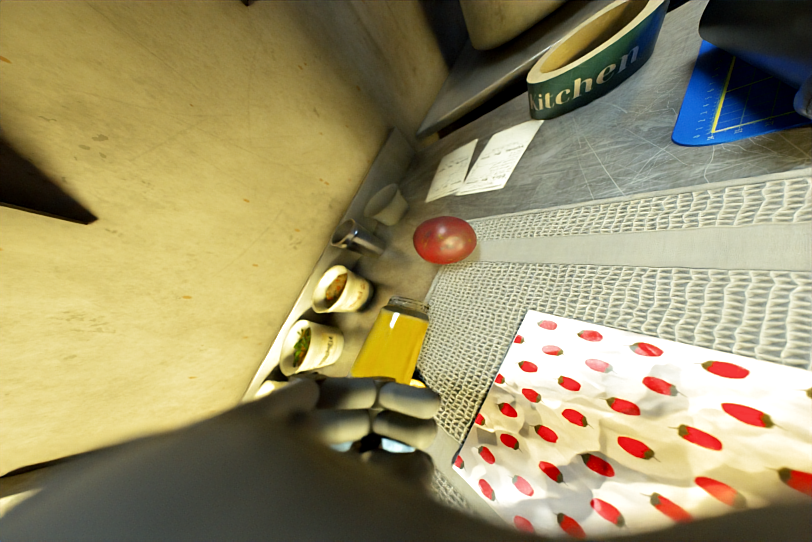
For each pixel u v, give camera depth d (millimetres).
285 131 282
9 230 168
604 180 163
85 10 166
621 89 186
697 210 120
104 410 233
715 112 133
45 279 186
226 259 274
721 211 113
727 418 87
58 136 172
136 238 216
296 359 307
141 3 182
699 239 115
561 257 159
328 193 348
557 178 192
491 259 201
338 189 358
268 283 319
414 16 372
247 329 315
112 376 230
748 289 98
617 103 183
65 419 215
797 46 93
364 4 309
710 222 114
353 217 381
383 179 406
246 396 330
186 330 265
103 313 214
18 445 199
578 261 150
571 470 110
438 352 197
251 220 282
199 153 231
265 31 242
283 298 342
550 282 157
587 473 106
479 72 360
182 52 205
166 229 229
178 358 267
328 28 285
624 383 110
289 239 323
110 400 234
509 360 152
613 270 134
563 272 154
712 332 99
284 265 329
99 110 182
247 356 326
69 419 217
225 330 295
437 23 411
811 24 89
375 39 334
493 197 237
